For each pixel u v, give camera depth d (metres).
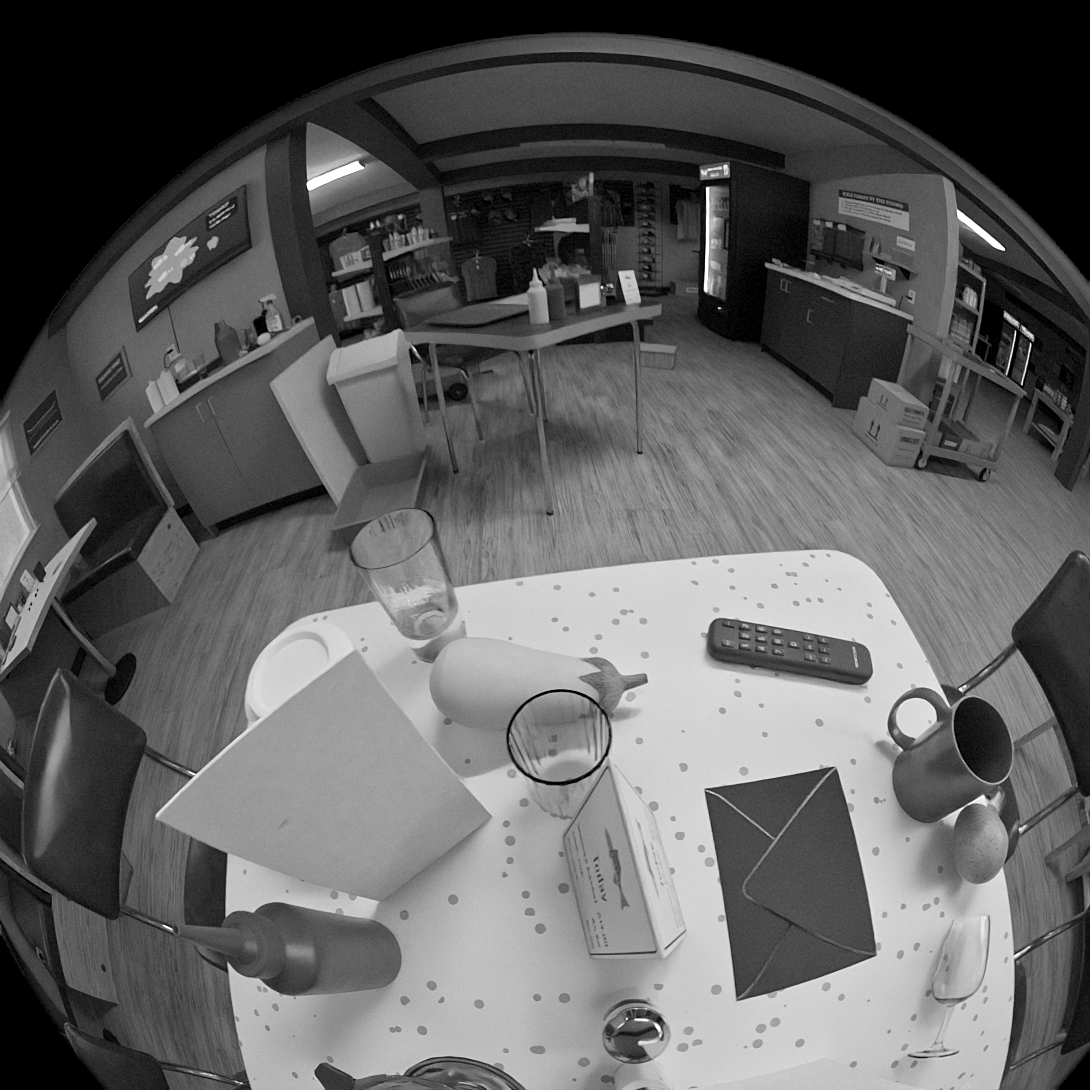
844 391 2.279
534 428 2.170
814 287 1.958
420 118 0.840
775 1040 0.229
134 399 1.288
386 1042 0.237
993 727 0.267
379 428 1.806
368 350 1.514
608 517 1.699
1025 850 0.838
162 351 1.156
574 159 2.363
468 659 0.334
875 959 0.252
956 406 2.047
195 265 0.772
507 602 0.469
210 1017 0.672
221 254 0.824
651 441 2.038
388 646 0.445
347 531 1.628
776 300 2.464
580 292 1.135
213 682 1.362
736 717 0.383
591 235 2.221
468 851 0.329
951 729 0.257
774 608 0.449
